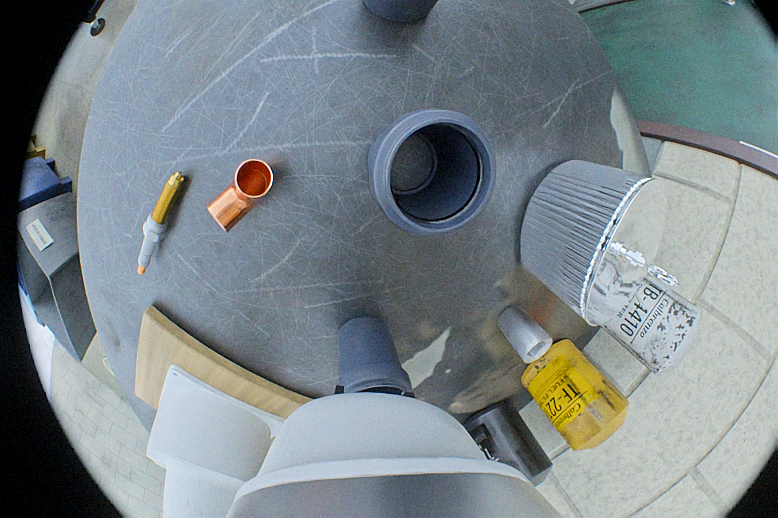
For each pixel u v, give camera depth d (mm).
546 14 102
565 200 128
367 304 153
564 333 276
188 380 110
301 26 75
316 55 85
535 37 109
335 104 99
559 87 129
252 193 101
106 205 58
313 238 123
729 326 137
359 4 78
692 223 244
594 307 122
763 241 103
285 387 164
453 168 106
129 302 85
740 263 144
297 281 130
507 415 281
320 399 67
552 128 141
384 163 69
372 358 123
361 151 113
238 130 87
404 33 92
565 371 233
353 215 126
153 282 92
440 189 113
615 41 485
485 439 257
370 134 111
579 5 732
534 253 153
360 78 97
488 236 161
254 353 140
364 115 106
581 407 189
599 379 207
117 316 80
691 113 254
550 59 118
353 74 95
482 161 81
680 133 276
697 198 241
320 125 101
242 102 82
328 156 109
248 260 115
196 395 110
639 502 101
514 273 186
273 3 62
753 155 115
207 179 89
